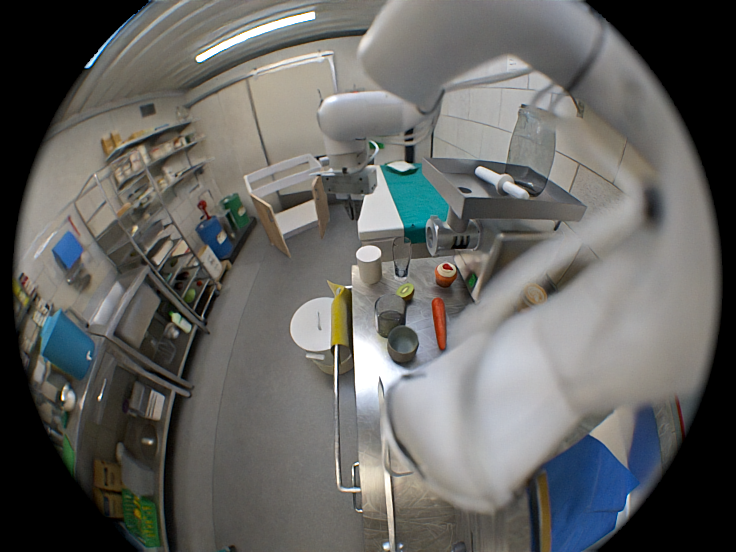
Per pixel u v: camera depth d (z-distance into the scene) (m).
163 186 1.280
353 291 0.665
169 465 0.674
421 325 0.559
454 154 1.132
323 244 2.272
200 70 1.018
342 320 0.616
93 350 0.426
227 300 1.823
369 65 0.106
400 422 0.125
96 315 0.627
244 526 0.506
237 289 1.917
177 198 1.698
